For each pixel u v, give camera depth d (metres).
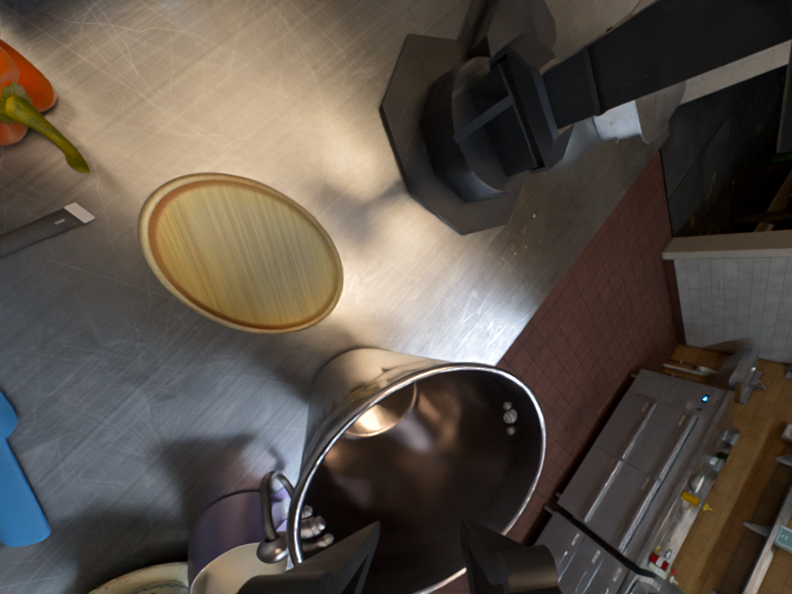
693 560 2.342
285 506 0.393
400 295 0.407
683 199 2.516
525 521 2.439
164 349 0.280
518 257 0.520
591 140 0.547
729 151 2.809
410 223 0.388
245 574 0.338
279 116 0.283
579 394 2.386
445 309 0.458
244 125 0.271
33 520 0.254
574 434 2.530
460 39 0.354
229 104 0.261
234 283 0.211
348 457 0.369
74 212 0.226
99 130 0.225
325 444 0.163
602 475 2.371
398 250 0.388
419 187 0.374
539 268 0.560
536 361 1.919
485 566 0.121
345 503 0.293
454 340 0.486
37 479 0.255
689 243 2.445
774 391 2.690
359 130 0.325
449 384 0.385
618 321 2.437
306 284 0.239
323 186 0.320
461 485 0.360
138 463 0.292
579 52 0.221
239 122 0.268
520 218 0.497
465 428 0.391
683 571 2.337
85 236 0.235
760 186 3.663
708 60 0.174
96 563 0.294
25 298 0.226
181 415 0.302
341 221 0.339
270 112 0.278
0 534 0.245
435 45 0.339
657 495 2.111
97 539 0.290
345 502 0.294
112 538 0.296
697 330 3.093
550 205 0.531
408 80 0.333
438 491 0.359
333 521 0.257
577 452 2.665
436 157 0.360
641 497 2.138
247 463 0.351
